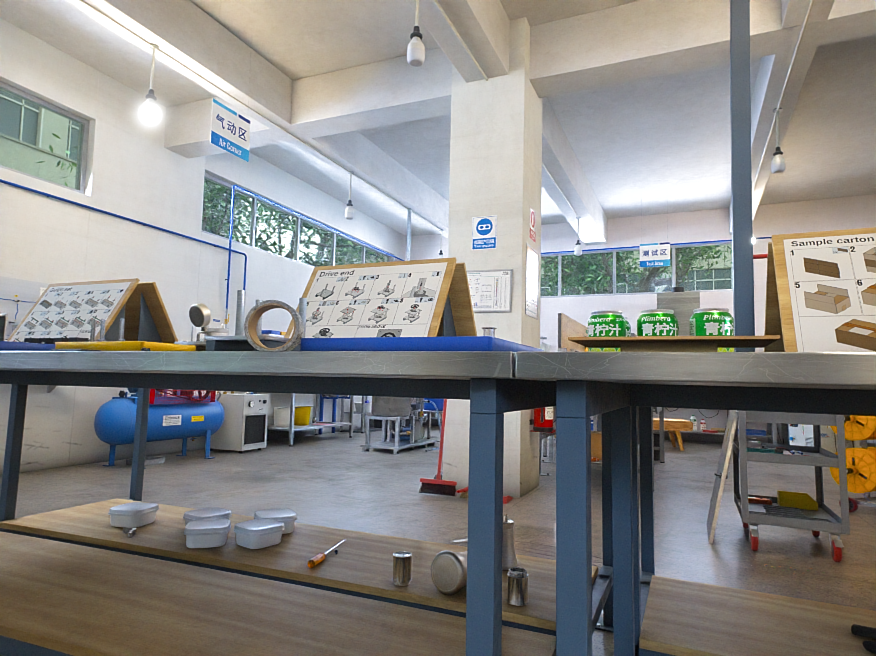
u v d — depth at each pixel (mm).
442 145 6926
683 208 9161
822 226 8583
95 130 5434
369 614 1478
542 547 2919
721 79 5347
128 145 5742
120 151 5661
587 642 745
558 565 767
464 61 4331
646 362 690
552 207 9242
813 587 2471
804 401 1177
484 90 4566
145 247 5891
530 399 996
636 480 1438
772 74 4447
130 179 5753
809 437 6757
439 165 7564
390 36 4781
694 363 669
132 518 2267
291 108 5488
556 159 6156
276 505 3731
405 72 5023
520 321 4274
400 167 7548
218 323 6770
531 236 4566
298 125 5485
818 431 3431
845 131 6383
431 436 8615
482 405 828
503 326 4323
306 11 4494
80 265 5274
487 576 803
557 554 768
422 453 6564
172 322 6177
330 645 1305
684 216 9337
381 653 1272
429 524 3322
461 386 1471
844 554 2990
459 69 4442
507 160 4434
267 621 1426
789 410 1186
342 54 5061
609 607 1984
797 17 3778
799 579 2567
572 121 6227
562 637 757
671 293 1487
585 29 4422
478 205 4495
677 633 1421
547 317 10063
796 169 7480
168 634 1349
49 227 5033
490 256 4416
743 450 3024
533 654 1286
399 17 4533
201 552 1970
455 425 4401
